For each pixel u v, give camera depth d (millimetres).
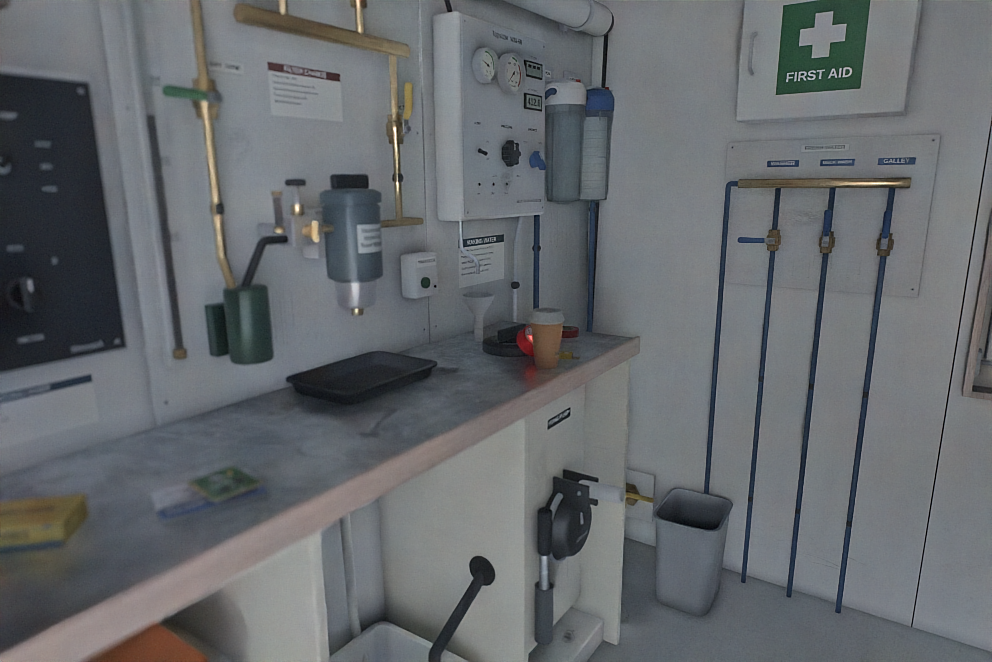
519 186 1720
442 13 1509
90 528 757
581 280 2265
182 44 1022
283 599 902
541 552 1340
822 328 1904
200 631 1063
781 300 1953
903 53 1564
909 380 1804
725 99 1932
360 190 1173
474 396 1214
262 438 1021
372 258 1207
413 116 1471
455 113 1490
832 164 1796
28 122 814
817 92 1681
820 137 1812
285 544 778
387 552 1571
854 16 1604
